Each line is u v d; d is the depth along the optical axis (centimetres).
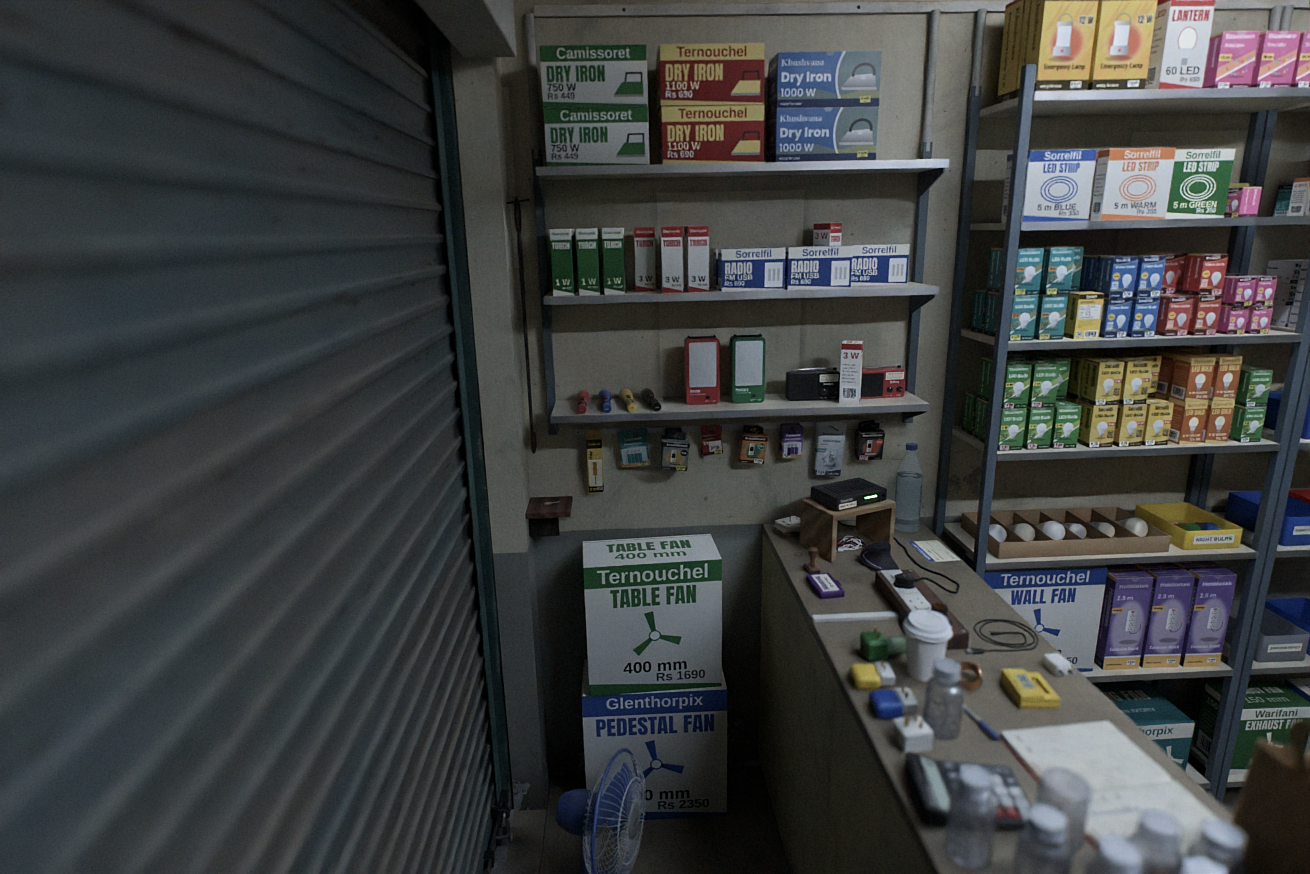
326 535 110.7
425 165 176.7
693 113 187.5
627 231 210.9
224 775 80.9
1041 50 177.7
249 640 86.6
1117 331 197.1
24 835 54.1
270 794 91.2
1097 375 200.2
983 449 209.0
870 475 233.4
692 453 228.8
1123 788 121.4
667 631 220.4
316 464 105.4
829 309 219.3
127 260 66.0
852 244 214.7
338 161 120.6
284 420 96.4
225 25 86.3
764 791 247.6
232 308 84.8
